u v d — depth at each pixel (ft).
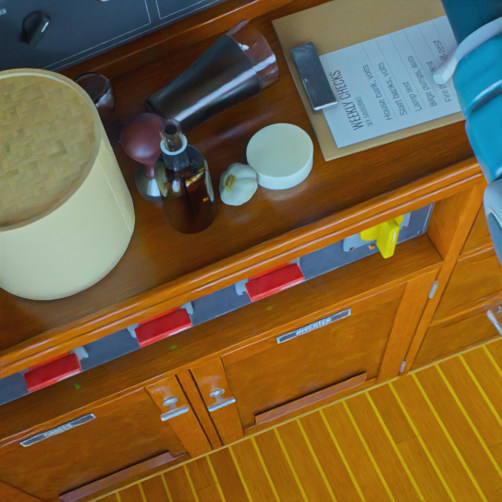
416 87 2.745
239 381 3.907
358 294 3.356
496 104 1.554
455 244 3.218
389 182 2.618
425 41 2.830
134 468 4.610
